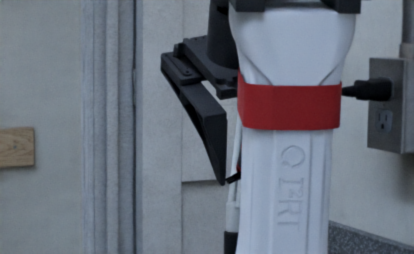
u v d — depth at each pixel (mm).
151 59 2205
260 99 497
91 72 2193
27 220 2262
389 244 1187
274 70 493
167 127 2242
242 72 520
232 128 2327
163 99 2230
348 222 1301
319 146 506
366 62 1250
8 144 2205
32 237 2272
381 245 1202
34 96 2242
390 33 1201
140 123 2220
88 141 2212
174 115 2248
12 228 2246
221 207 2350
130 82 2235
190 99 799
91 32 2184
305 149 504
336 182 1325
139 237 2254
